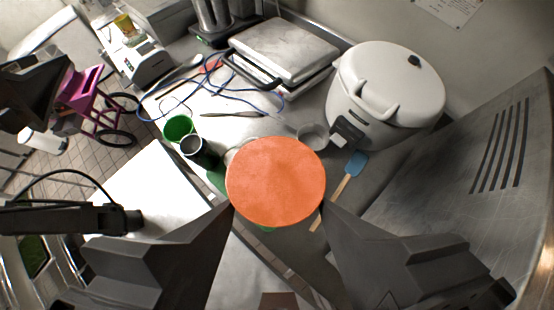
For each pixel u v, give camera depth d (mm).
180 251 58
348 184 482
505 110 201
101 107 1569
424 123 316
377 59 341
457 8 273
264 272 379
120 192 422
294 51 482
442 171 266
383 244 56
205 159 410
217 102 554
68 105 798
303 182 115
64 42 1066
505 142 165
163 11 543
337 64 413
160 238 65
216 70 601
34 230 170
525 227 85
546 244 66
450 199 198
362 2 430
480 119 259
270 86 464
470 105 417
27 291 484
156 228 398
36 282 570
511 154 145
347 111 387
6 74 54
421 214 230
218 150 501
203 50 638
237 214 447
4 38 754
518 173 122
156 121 527
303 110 553
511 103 194
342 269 85
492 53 283
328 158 504
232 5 602
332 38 587
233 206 118
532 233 77
